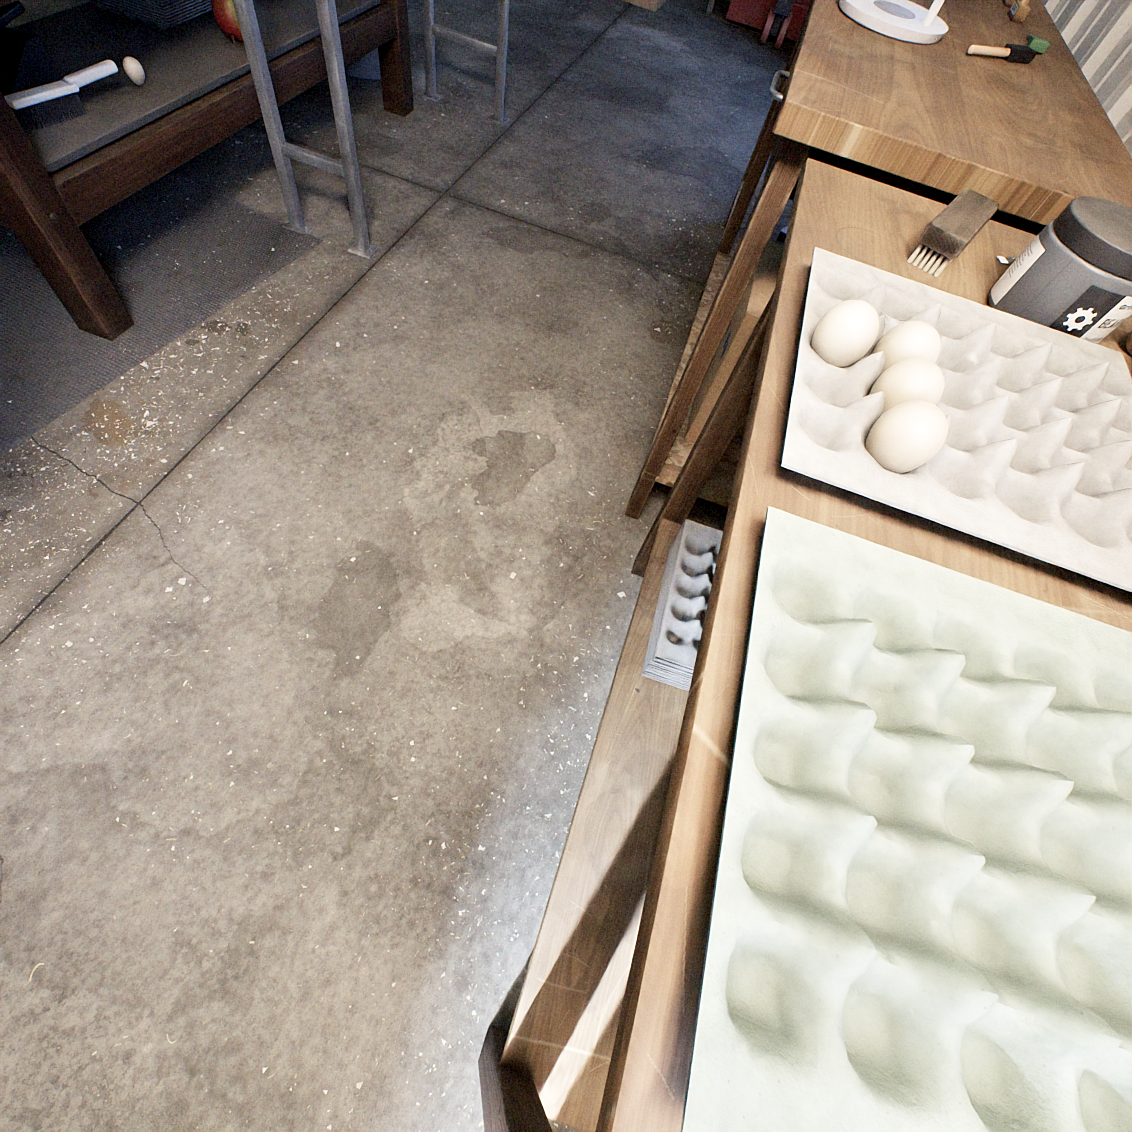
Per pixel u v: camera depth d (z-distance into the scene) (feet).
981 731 0.966
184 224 5.811
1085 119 2.707
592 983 2.432
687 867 0.815
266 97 5.069
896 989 0.728
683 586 3.208
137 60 4.995
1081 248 1.536
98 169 4.264
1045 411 1.417
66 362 4.657
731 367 3.882
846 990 0.704
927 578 1.069
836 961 0.688
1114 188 2.279
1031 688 0.915
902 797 0.879
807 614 1.055
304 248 5.927
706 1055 0.644
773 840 0.836
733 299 3.018
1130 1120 0.716
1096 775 0.923
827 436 1.315
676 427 3.845
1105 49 3.130
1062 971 0.815
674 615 3.110
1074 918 0.753
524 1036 2.304
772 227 2.683
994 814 0.884
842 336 1.324
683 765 0.898
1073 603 1.204
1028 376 1.490
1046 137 2.473
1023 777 0.861
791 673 0.995
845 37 2.766
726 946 0.707
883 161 2.255
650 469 4.250
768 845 0.836
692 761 0.896
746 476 1.243
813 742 0.889
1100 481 1.324
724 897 0.731
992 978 0.770
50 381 4.534
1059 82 2.977
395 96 7.597
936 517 1.159
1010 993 0.737
